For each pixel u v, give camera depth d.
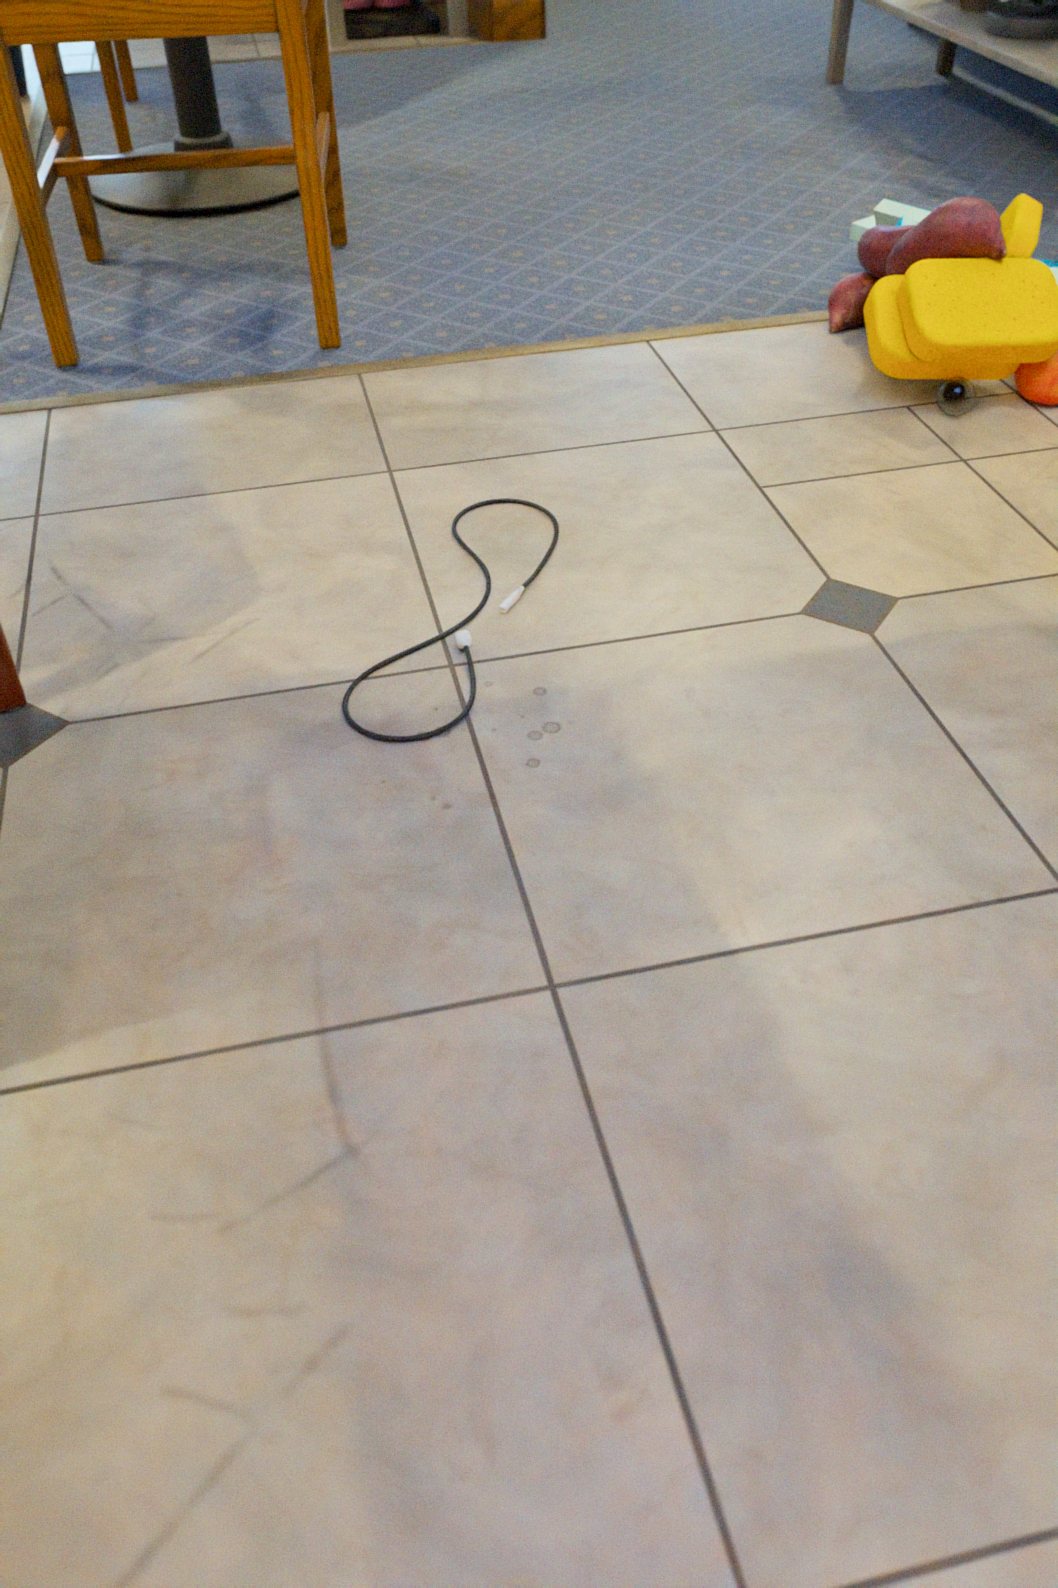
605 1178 0.785
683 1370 0.696
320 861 1.000
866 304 1.564
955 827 1.013
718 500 1.416
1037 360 1.515
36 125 2.664
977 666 1.173
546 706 1.142
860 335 1.752
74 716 1.147
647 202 2.205
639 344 1.745
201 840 1.021
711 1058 0.851
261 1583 0.623
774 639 1.213
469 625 1.242
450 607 1.266
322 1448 0.669
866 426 1.544
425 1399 0.687
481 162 2.405
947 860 0.985
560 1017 0.879
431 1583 0.621
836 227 2.086
